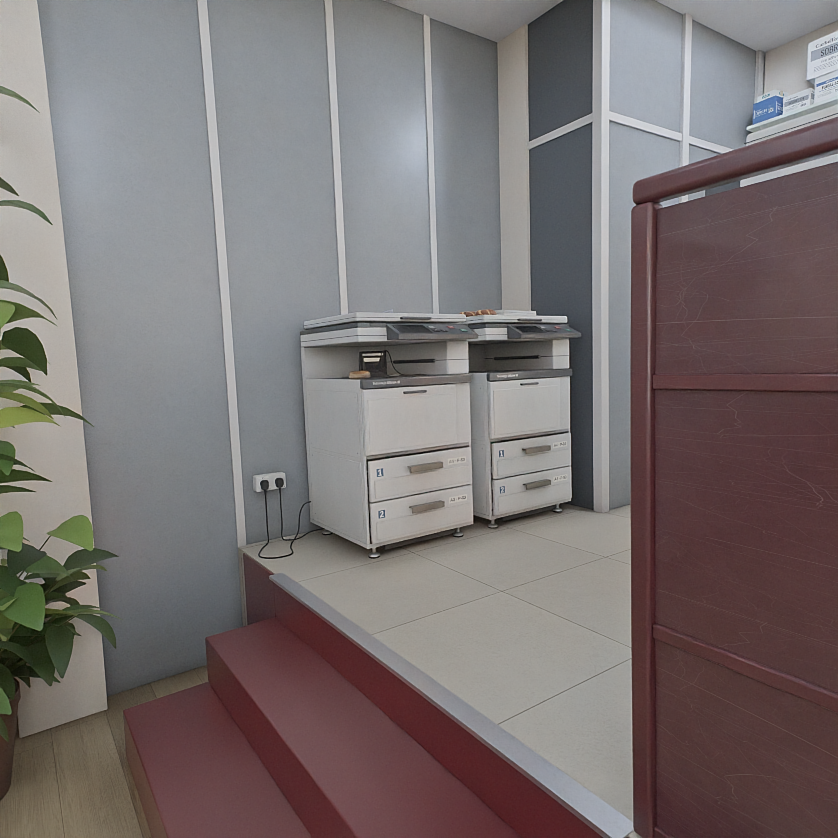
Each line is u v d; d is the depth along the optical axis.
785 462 0.845
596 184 3.145
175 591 2.771
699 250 0.919
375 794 1.473
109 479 2.585
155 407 2.670
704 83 3.607
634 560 1.045
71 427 2.397
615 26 3.128
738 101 3.827
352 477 2.665
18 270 2.270
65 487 2.399
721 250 0.892
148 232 2.611
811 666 0.843
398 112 3.283
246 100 2.815
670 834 1.058
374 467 2.582
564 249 3.380
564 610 2.058
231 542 2.904
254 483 2.930
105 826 1.899
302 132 2.979
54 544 2.391
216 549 2.865
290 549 2.847
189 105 2.676
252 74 2.824
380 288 3.287
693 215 0.922
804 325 0.810
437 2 3.227
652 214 0.967
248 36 2.804
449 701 1.533
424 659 1.754
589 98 3.162
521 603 2.127
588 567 2.466
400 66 3.273
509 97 3.602
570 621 1.972
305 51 2.963
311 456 3.012
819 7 3.455
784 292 0.827
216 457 2.837
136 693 2.654
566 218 3.350
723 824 0.974
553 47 3.328
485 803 1.428
